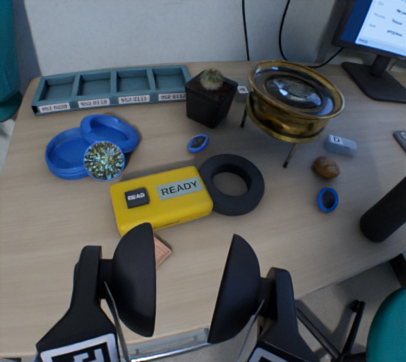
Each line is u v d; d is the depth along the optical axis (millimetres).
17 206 316
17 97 504
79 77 470
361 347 864
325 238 337
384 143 487
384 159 455
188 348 326
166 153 401
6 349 209
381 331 459
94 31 496
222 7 527
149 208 305
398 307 487
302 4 554
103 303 260
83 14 460
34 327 231
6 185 333
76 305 58
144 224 87
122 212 297
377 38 513
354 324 837
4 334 218
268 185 383
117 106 460
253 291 77
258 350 59
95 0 445
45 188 339
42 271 270
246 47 597
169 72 525
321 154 439
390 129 524
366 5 442
